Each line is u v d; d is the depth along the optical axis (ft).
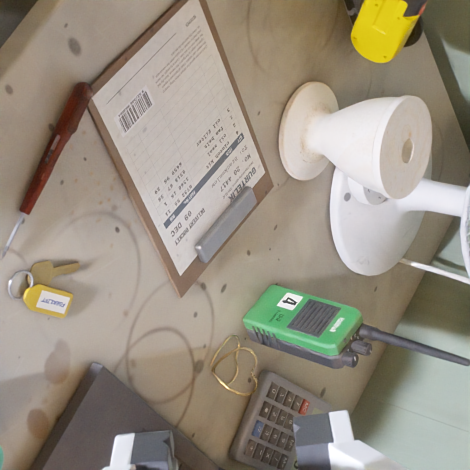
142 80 2.927
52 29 2.658
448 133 4.457
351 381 4.227
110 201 2.945
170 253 3.168
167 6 2.968
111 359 3.079
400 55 4.020
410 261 4.337
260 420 3.685
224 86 3.211
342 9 3.652
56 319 2.872
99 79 2.801
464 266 4.490
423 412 4.162
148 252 3.112
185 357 3.351
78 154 2.814
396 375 4.312
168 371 3.298
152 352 3.218
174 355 3.305
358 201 3.843
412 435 4.122
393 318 4.401
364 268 4.006
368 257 3.990
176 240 3.178
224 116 3.240
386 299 4.320
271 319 3.494
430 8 4.160
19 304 2.756
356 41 3.592
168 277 3.207
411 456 4.071
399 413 4.203
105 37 2.806
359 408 4.292
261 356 3.687
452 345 4.287
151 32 2.920
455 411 4.107
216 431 3.565
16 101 2.614
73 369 2.963
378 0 3.384
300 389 3.836
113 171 2.930
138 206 3.019
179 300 3.270
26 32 2.640
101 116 2.831
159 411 3.302
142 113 2.953
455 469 3.966
